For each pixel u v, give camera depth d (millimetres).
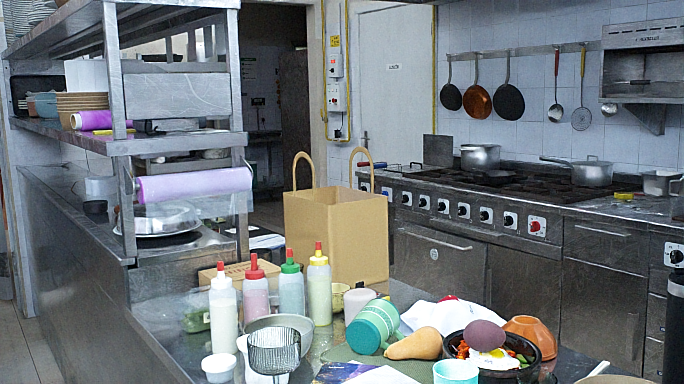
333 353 1272
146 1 1540
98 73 2270
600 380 1020
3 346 3512
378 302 1313
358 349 1260
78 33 2311
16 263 4050
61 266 2592
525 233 2863
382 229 1724
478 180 3208
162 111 1618
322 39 5418
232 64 1711
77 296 2312
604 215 2475
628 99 2728
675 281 975
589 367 1190
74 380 2667
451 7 4107
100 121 1997
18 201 3840
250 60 7797
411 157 4648
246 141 1744
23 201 3684
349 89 5241
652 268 2367
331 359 1244
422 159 4543
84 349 2319
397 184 3642
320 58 5513
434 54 4237
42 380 3079
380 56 4825
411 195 3542
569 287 2693
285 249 2006
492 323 1098
